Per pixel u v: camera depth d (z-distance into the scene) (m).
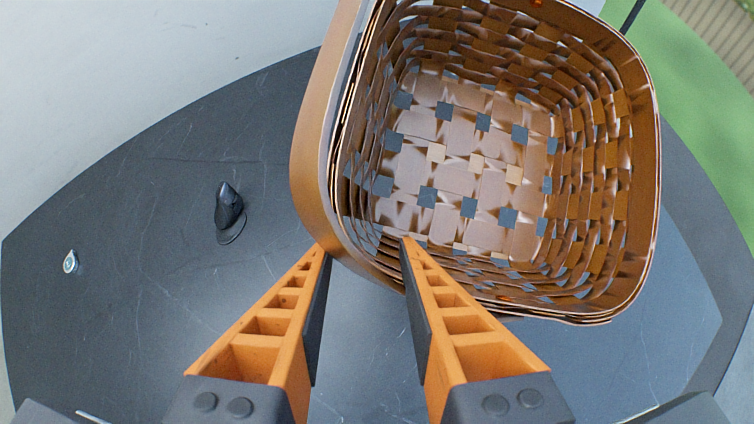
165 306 0.522
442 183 0.291
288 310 0.072
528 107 0.301
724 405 0.892
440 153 0.295
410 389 0.471
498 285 0.215
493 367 0.062
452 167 0.292
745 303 1.152
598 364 0.467
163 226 0.590
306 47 1.008
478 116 0.697
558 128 0.293
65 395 0.418
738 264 1.276
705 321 0.472
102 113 0.722
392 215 0.287
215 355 0.053
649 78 0.175
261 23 0.830
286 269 0.556
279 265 0.559
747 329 1.064
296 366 0.057
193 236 0.581
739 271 1.254
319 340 0.083
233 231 0.580
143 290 0.533
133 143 0.688
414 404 0.460
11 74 0.405
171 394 0.453
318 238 0.101
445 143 0.294
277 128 0.685
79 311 0.504
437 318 0.069
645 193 0.178
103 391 0.438
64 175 0.766
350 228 0.587
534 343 0.494
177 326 0.507
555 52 0.230
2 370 0.551
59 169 0.735
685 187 1.532
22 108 0.496
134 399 0.440
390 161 0.291
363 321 0.519
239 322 0.065
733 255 1.307
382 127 0.268
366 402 0.463
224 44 0.820
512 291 0.208
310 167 0.086
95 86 0.640
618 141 0.214
